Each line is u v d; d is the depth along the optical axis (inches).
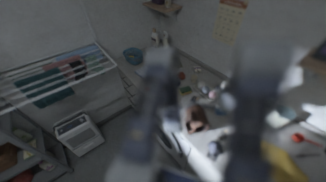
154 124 15.05
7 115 43.38
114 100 76.17
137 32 61.69
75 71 43.79
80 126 56.64
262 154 11.29
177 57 18.05
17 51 41.37
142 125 14.87
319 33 27.53
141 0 54.98
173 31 61.58
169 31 63.76
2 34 37.66
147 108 15.85
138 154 14.16
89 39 51.45
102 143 72.43
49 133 61.67
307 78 32.28
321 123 34.19
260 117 11.08
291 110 34.94
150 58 17.31
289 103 37.82
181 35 58.75
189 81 50.75
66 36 46.65
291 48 9.99
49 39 44.36
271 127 11.20
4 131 37.27
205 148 33.88
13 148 49.92
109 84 68.21
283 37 32.26
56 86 42.74
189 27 53.24
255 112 11.17
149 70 17.05
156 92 16.41
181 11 52.68
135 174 13.56
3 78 42.61
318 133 35.08
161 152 68.44
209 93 43.84
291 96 36.64
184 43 59.58
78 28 47.44
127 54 61.58
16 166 47.15
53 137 64.81
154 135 14.98
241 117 11.94
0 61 40.36
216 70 52.21
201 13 46.31
